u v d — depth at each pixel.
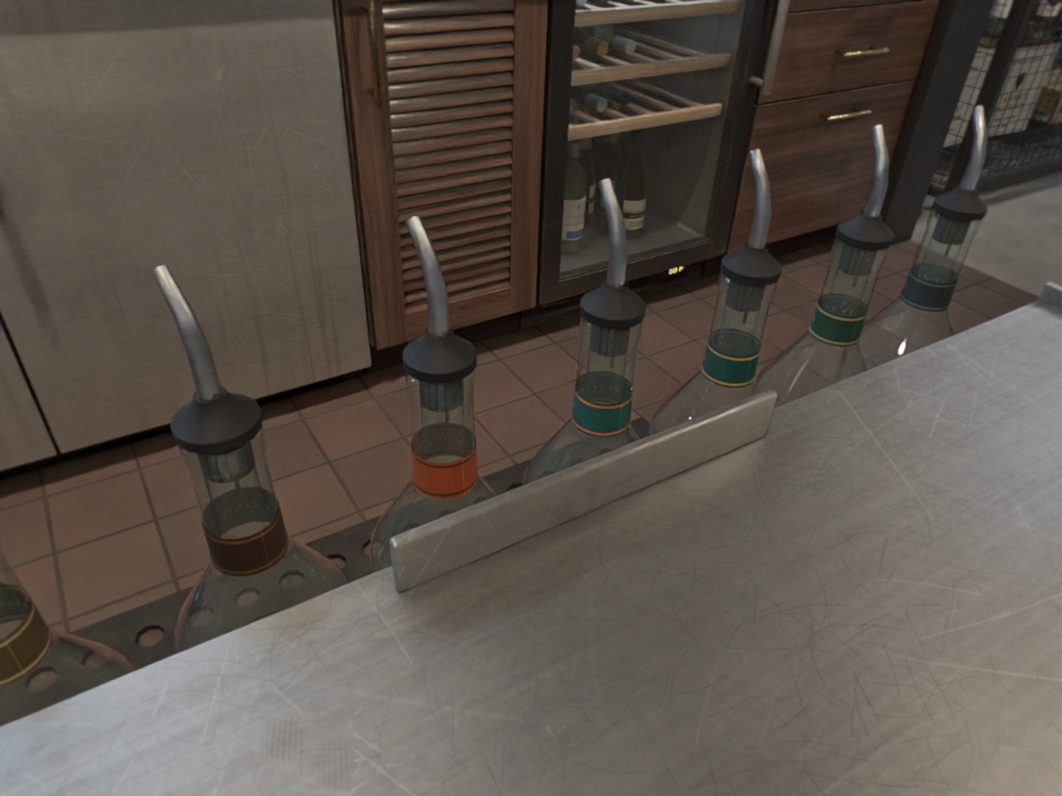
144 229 1.275
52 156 1.154
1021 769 0.251
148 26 1.134
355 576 1.269
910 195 2.362
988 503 0.354
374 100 1.368
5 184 1.141
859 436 0.391
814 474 0.366
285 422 1.606
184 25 1.157
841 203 2.263
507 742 0.252
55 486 1.427
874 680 0.276
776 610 0.299
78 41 1.100
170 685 0.264
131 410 1.426
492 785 0.240
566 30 1.498
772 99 1.892
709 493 0.352
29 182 1.156
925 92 2.144
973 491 0.360
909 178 2.312
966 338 0.475
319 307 1.523
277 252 1.418
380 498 1.433
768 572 0.315
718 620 0.295
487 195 1.608
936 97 2.175
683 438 0.348
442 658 0.276
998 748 0.257
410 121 1.427
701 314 2.044
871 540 0.332
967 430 0.399
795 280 2.227
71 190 1.190
